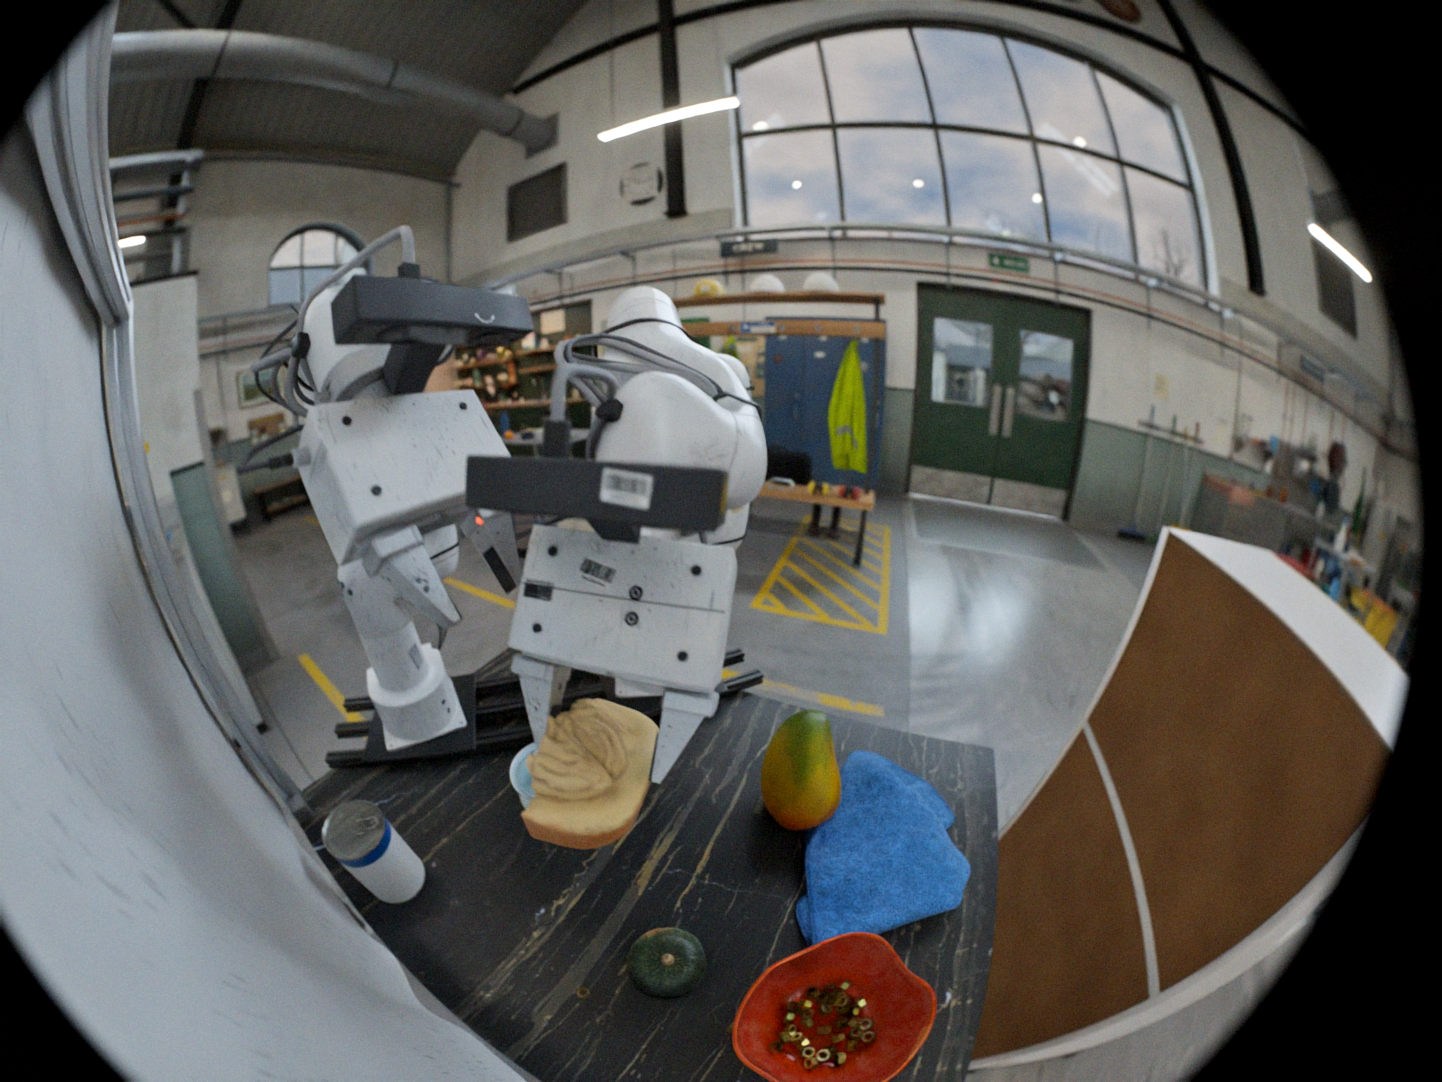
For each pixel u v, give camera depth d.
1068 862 0.382
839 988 0.213
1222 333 1.407
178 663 0.252
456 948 0.265
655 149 3.919
